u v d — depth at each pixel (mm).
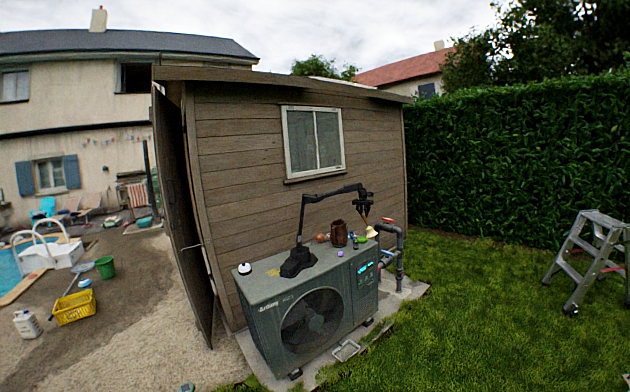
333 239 1423
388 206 2657
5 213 2986
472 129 2618
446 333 1273
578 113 1627
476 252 2280
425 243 2774
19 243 2291
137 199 4181
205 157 1319
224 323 1509
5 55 2523
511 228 2361
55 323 1009
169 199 1180
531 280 1564
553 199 1892
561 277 1442
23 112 3358
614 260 1331
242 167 1494
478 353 1034
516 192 2232
